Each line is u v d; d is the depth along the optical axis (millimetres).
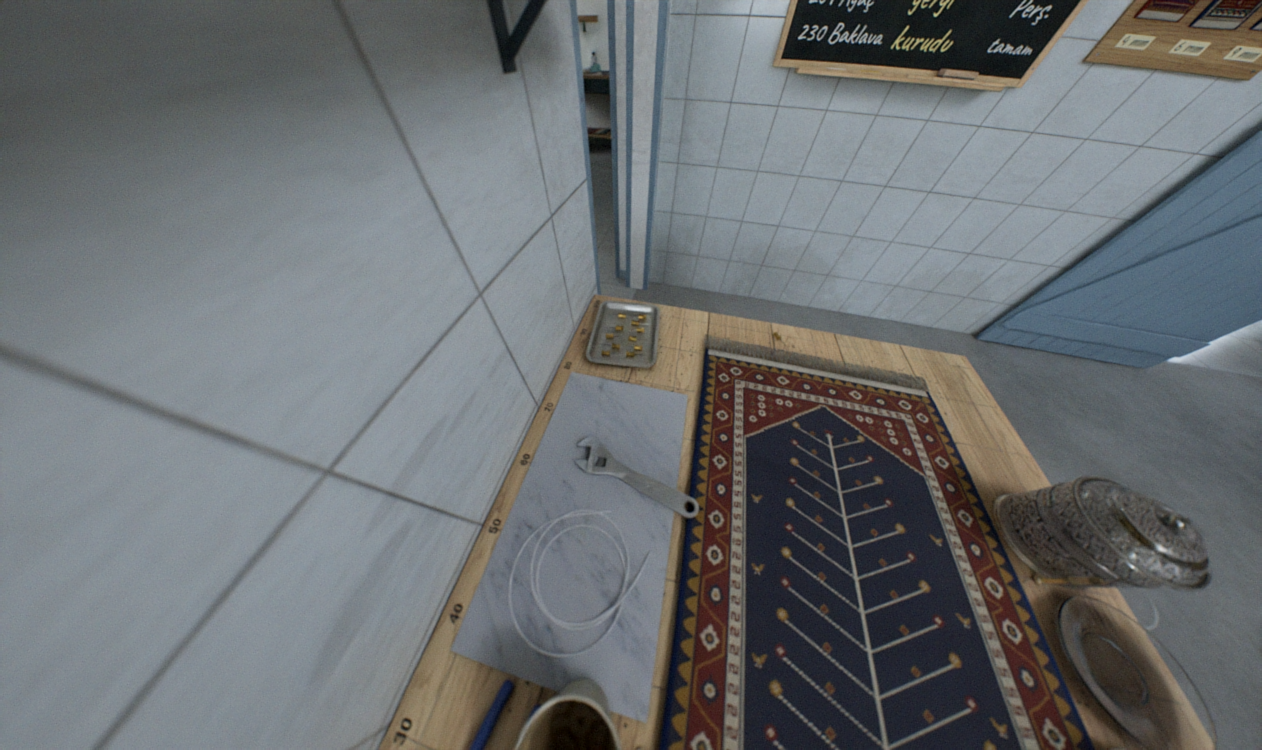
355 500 204
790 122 1143
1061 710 262
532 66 308
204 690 135
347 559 204
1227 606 827
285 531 162
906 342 1619
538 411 501
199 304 117
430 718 270
